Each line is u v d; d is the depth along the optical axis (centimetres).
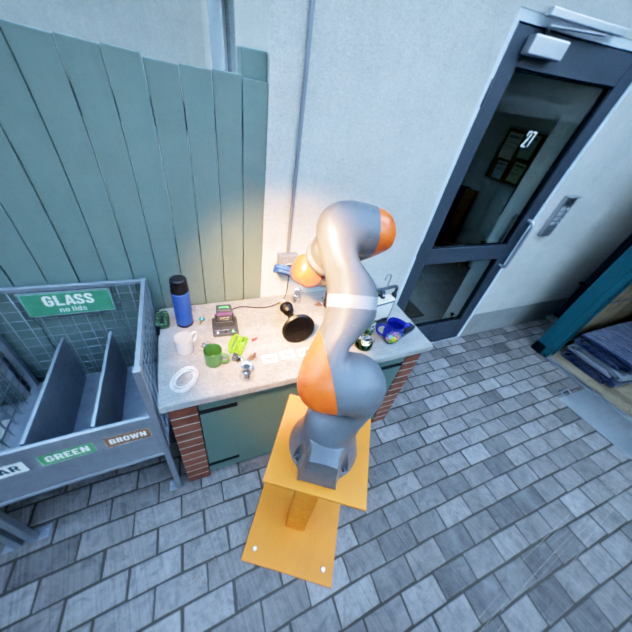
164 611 123.9
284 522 150.7
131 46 227.9
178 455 168.7
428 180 157.4
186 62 243.1
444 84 128.1
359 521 157.4
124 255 124.3
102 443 110.4
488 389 245.7
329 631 126.4
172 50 236.3
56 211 106.7
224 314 137.3
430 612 136.0
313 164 128.8
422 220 174.4
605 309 288.4
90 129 96.2
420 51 116.5
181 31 232.0
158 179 111.1
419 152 144.5
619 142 195.4
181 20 228.8
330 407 71.7
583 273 306.5
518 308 303.8
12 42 81.5
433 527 160.9
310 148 123.9
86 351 147.3
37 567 129.5
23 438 100.1
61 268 118.8
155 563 133.7
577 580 155.8
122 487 153.2
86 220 111.2
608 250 292.3
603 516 182.2
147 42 229.4
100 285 125.1
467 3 113.1
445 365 260.0
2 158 93.7
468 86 132.8
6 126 90.2
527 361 281.7
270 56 100.1
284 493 160.9
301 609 129.6
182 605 125.8
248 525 148.5
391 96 122.8
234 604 127.8
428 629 132.0
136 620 121.5
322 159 128.8
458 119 141.1
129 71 91.0
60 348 129.5
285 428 103.8
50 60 85.1
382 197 153.4
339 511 159.3
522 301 297.0
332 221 70.5
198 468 152.9
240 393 119.1
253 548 140.3
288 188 131.6
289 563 139.0
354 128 125.4
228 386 117.8
